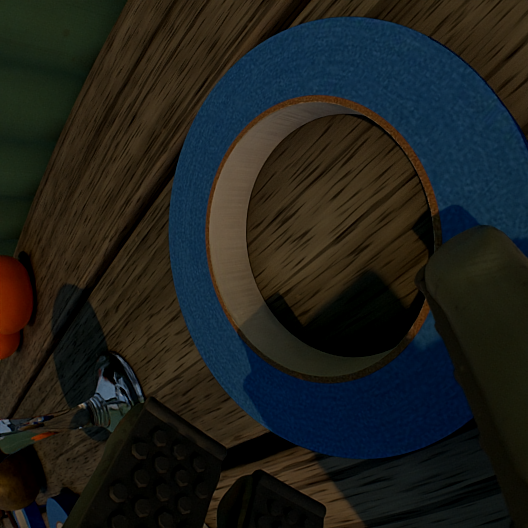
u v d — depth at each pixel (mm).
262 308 136
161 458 56
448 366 81
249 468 142
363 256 117
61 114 293
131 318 198
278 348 121
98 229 226
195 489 55
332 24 106
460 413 78
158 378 181
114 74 224
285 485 67
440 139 87
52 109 286
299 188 133
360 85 100
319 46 109
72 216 253
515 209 76
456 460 93
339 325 121
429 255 105
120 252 208
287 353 119
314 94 109
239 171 137
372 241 116
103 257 226
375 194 116
